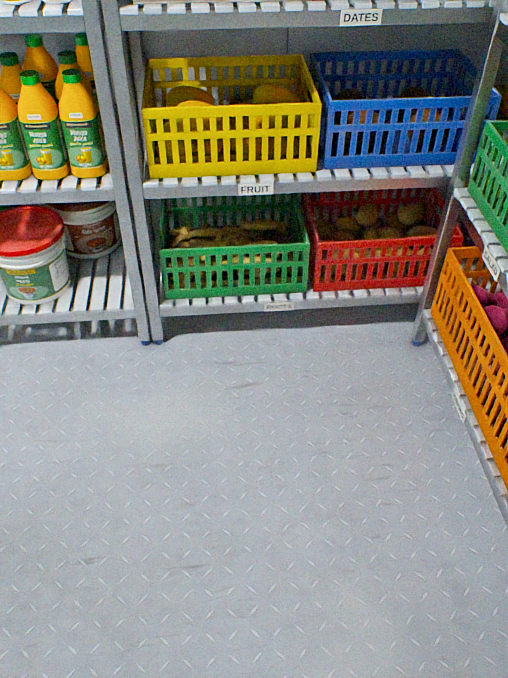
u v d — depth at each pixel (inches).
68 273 69.63
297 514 56.56
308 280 71.39
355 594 51.34
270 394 66.80
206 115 54.53
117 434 62.86
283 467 60.17
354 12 48.76
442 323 64.08
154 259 83.75
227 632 49.10
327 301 69.85
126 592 51.33
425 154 59.54
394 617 50.03
